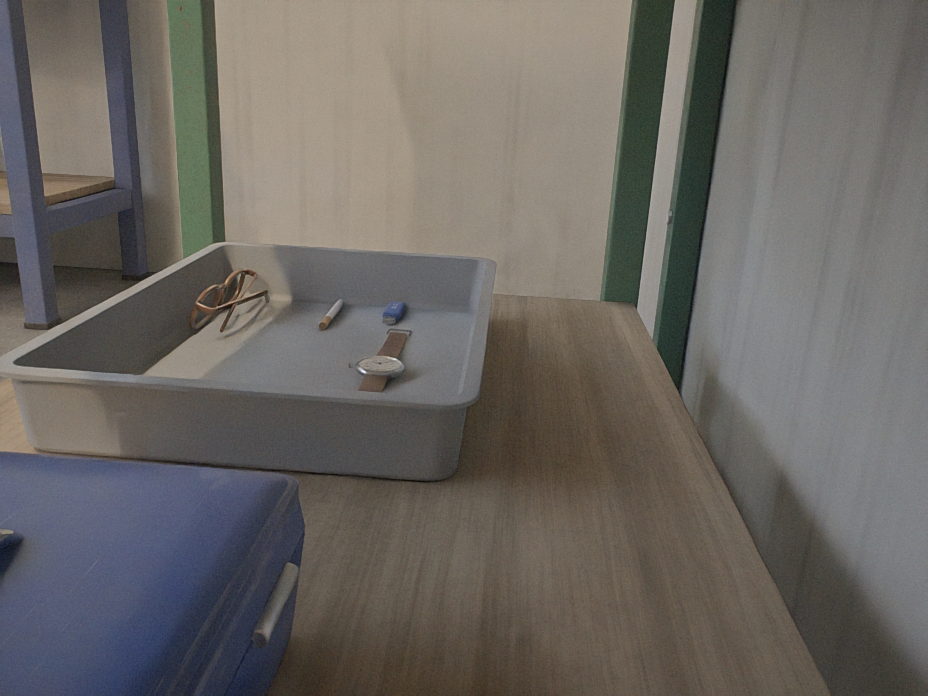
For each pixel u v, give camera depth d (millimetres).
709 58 924
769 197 745
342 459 483
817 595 576
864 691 496
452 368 671
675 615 378
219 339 714
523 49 1610
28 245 1349
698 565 418
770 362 711
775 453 682
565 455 534
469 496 476
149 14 1643
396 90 1653
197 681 225
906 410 468
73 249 1816
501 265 1753
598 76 1615
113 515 286
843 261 571
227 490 307
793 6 714
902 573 460
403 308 812
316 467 487
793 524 631
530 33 1600
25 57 1281
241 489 308
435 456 478
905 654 451
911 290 472
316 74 1655
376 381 620
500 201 1709
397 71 1641
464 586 391
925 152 467
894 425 481
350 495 470
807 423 617
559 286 1758
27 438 501
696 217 981
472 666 338
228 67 1664
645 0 818
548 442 552
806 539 603
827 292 595
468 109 1654
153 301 677
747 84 842
